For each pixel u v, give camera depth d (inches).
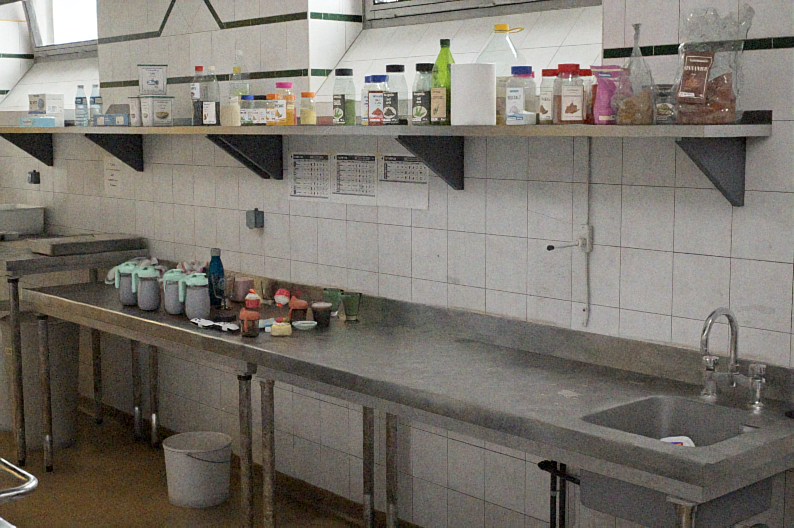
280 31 191.51
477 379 136.05
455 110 142.61
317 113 185.74
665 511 110.10
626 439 109.98
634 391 129.54
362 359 147.96
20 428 218.11
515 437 121.00
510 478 159.42
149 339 180.39
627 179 139.65
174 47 217.93
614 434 111.76
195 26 211.60
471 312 160.79
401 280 173.43
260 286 199.89
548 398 126.49
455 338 162.00
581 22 154.84
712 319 120.57
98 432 243.08
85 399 260.67
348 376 139.55
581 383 133.65
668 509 109.80
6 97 288.54
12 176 281.73
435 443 170.76
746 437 110.43
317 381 147.17
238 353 158.04
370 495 178.55
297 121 189.78
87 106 248.71
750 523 130.67
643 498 111.96
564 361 146.00
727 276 130.16
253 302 189.07
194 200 217.22
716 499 109.74
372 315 176.99
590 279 145.43
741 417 120.69
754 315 127.95
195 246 218.42
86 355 258.72
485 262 159.51
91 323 195.59
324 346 156.73
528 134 133.59
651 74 135.65
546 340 149.94
